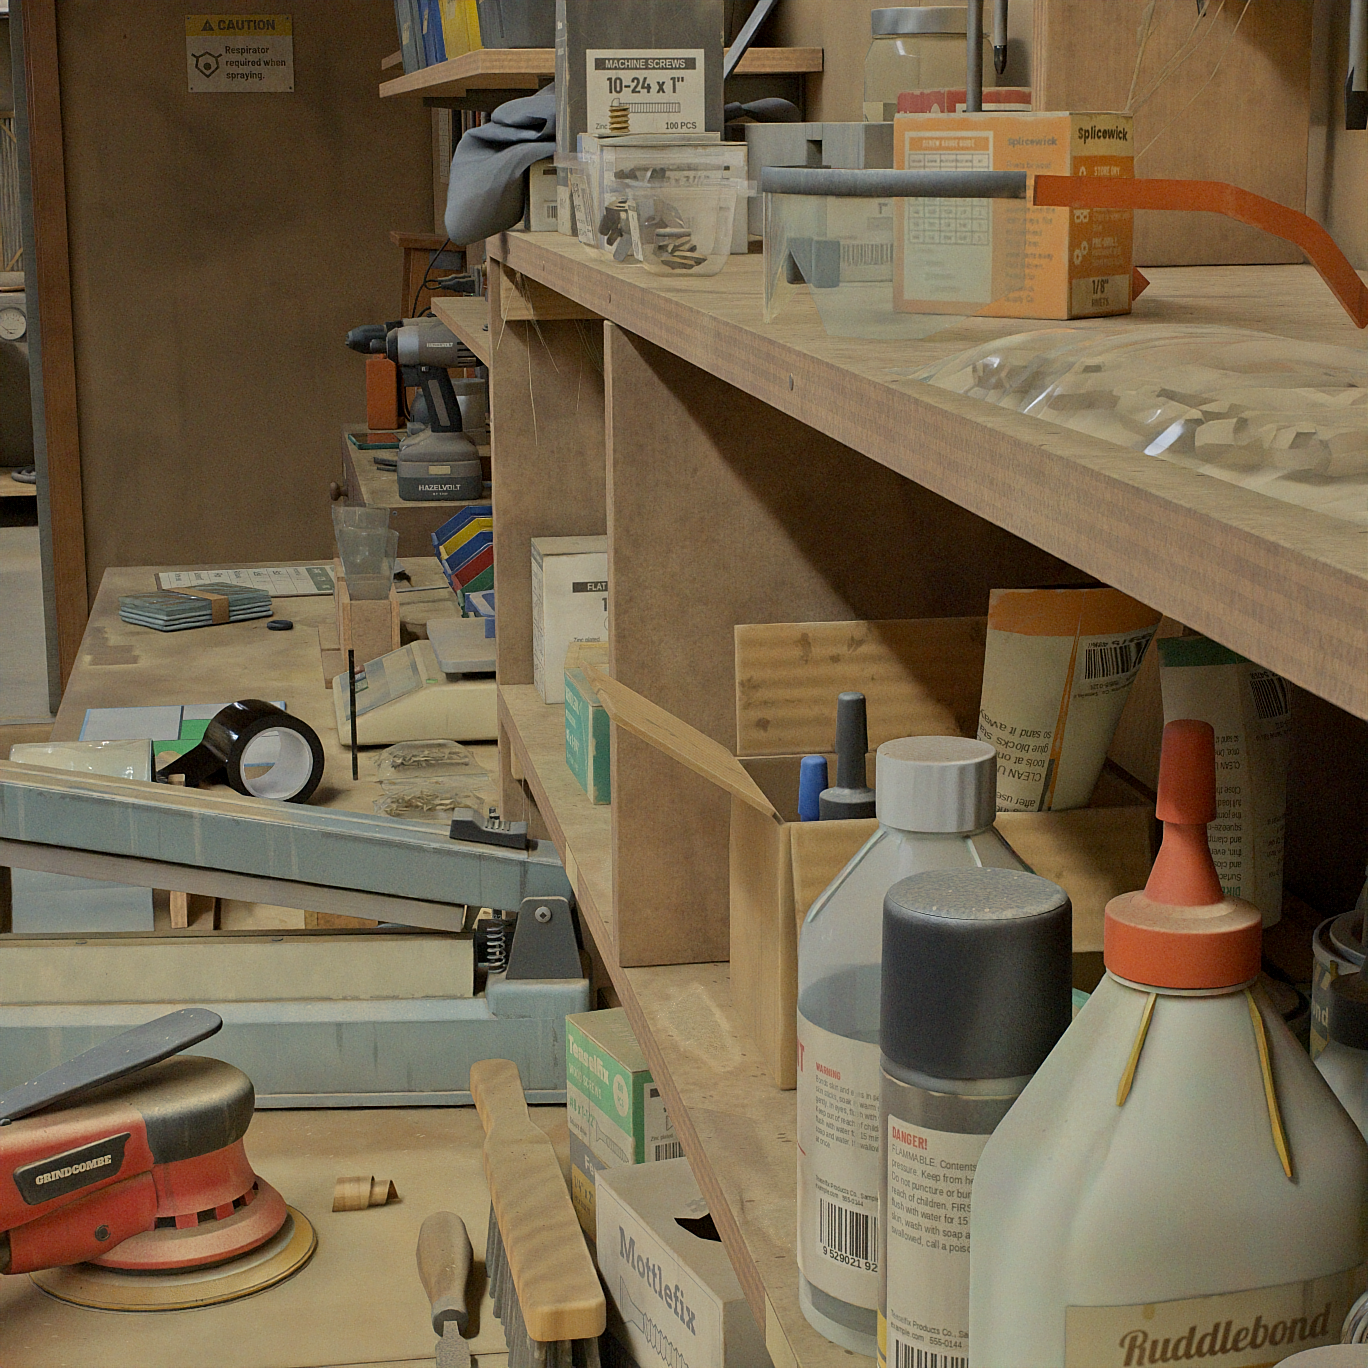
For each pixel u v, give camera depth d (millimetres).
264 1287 1371
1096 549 453
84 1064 1369
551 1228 1276
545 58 1991
